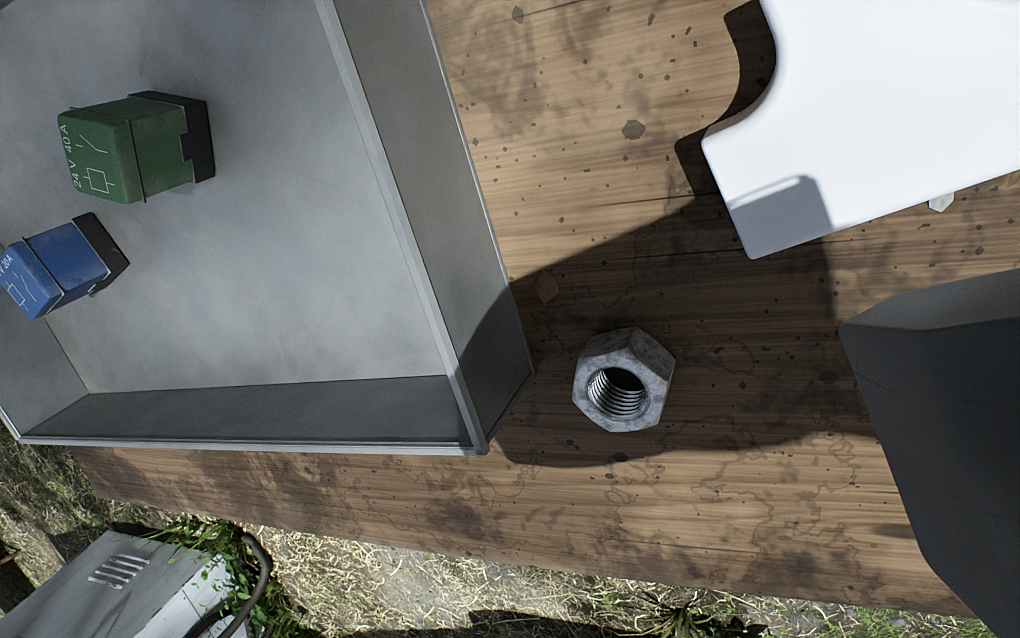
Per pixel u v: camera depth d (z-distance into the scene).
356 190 0.224
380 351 0.257
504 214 0.210
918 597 0.218
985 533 0.095
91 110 0.208
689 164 0.179
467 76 0.192
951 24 0.125
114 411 0.324
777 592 0.242
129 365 0.335
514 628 1.774
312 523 0.344
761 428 0.211
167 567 2.119
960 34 0.125
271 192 0.239
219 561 2.030
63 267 0.267
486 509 0.283
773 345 0.195
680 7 0.161
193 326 0.297
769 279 0.186
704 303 0.198
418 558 1.784
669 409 0.221
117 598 2.025
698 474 0.230
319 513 0.336
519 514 0.276
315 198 0.232
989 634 1.192
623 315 0.211
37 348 0.343
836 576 0.228
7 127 0.282
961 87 0.129
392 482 0.299
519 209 0.207
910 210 0.163
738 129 0.152
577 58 0.177
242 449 0.245
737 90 0.165
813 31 0.135
